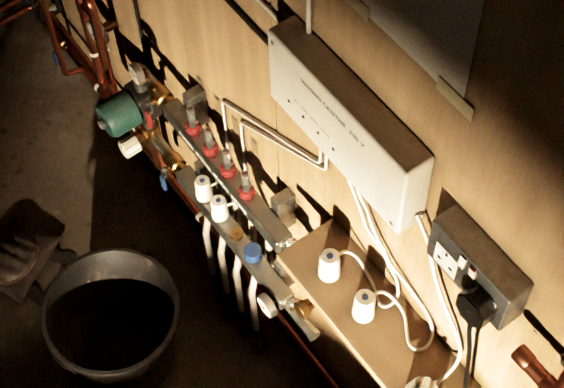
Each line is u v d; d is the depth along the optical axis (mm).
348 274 1631
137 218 2654
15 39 3005
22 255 2534
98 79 2495
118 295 2429
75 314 2369
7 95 2890
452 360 1545
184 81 2019
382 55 1226
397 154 1248
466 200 1240
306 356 2227
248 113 1782
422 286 1513
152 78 1997
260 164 1880
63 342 2294
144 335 2467
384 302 1602
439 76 1126
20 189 2714
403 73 1205
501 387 1456
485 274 1208
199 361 2432
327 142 1394
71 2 2511
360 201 1547
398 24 1147
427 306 1539
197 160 2132
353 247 1657
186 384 2400
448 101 1147
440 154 1234
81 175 2732
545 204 1083
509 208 1156
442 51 1095
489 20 988
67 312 2331
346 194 1582
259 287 2312
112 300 2438
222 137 1999
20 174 2740
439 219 1251
